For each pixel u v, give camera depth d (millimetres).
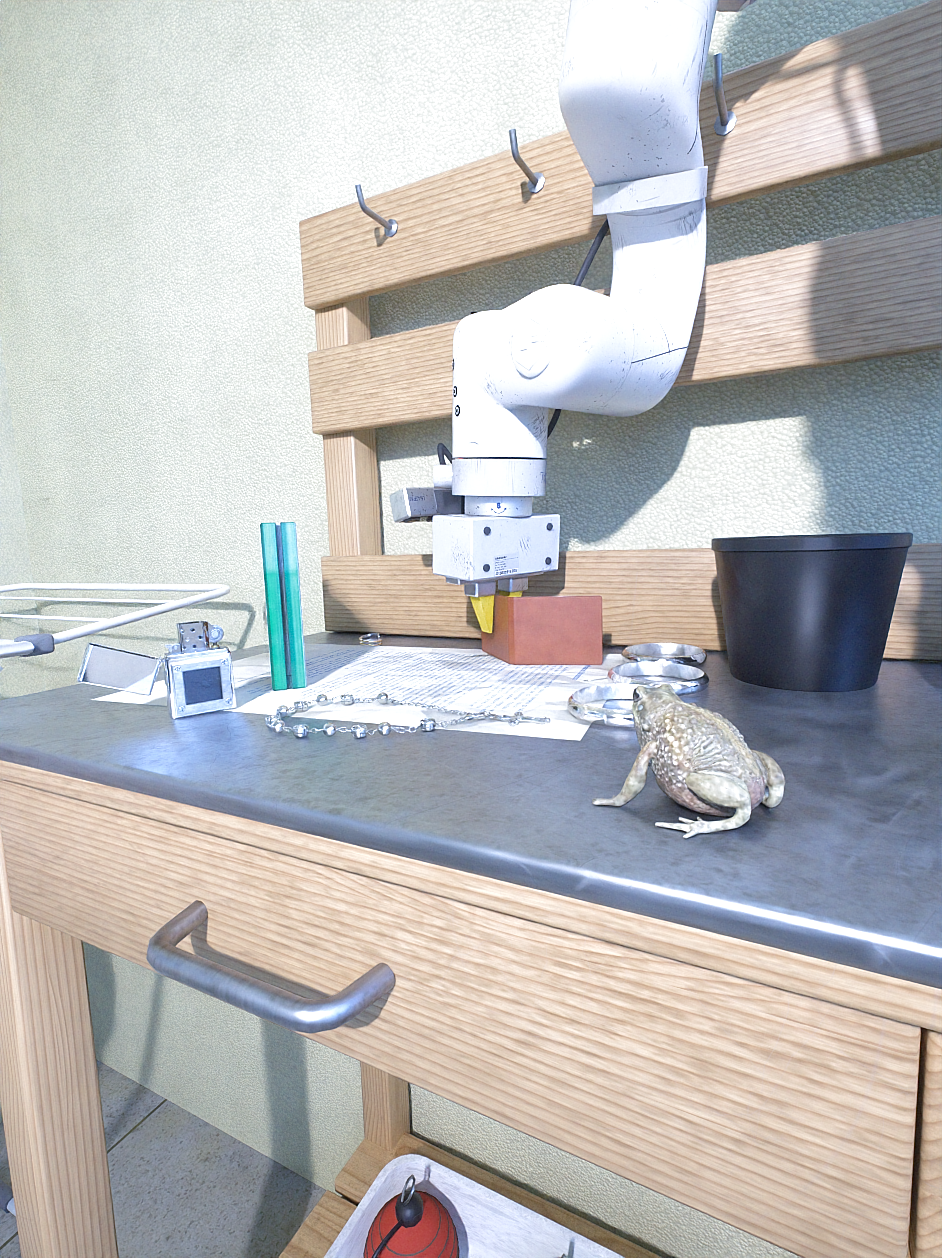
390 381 641
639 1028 212
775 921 171
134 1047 1158
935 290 434
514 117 620
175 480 910
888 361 509
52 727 372
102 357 947
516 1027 235
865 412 521
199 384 863
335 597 712
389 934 258
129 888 338
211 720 375
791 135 460
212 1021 1040
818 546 371
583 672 472
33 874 383
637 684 387
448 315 680
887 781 254
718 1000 198
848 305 458
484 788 260
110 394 950
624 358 414
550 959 224
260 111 757
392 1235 620
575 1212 759
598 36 356
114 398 947
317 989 282
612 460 620
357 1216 667
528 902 207
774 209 531
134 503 958
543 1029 229
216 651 390
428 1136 853
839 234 513
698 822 215
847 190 507
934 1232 182
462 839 217
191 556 916
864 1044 180
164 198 846
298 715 379
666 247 444
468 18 628
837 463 534
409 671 496
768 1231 201
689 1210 690
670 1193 215
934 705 358
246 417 832
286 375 792
